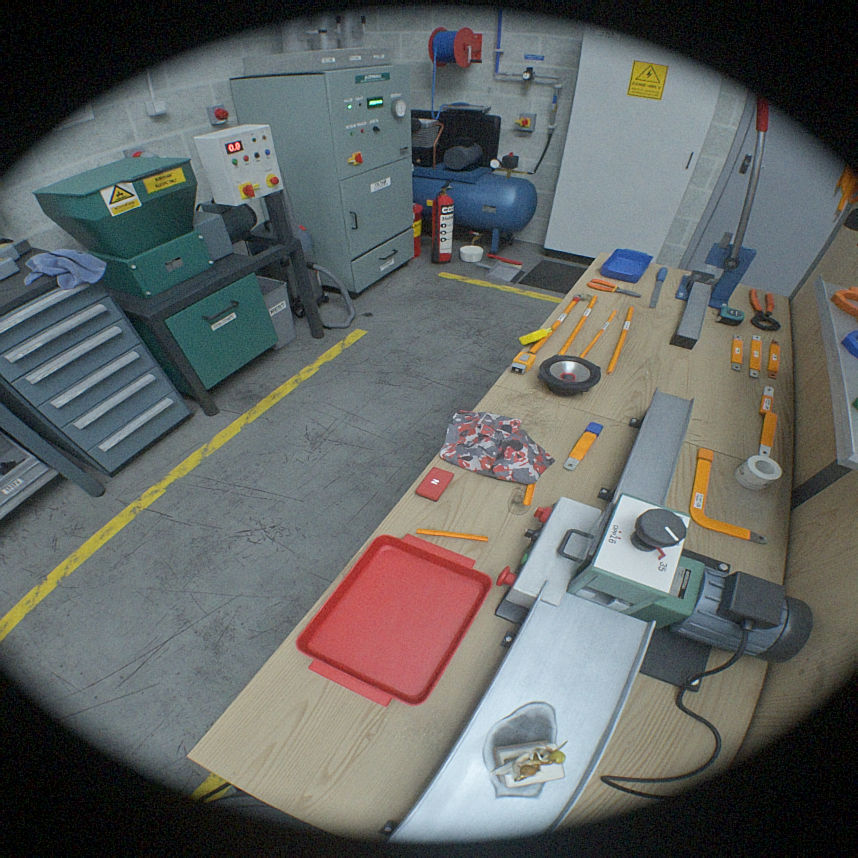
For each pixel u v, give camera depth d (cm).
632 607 55.3
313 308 241.0
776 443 91.6
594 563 51.5
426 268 322.9
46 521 167.9
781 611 50.7
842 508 64.2
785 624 52.2
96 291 138.7
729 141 236.4
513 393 102.7
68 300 131.8
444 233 305.9
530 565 63.0
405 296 293.5
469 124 286.1
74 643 133.2
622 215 283.2
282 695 57.6
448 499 81.7
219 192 168.2
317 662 57.4
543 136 286.1
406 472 188.3
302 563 158.5
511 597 64.6
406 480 185.3
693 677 54.7
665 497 69.5
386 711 56.4
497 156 300.6
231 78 189.4
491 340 257.6
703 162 254.5
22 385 130.5
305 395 223.1
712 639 55.9
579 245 314.8
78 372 146.3
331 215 239.1
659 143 236.8
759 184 249.0
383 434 204.1
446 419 211.1
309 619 65.7
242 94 195.8
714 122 231.2
